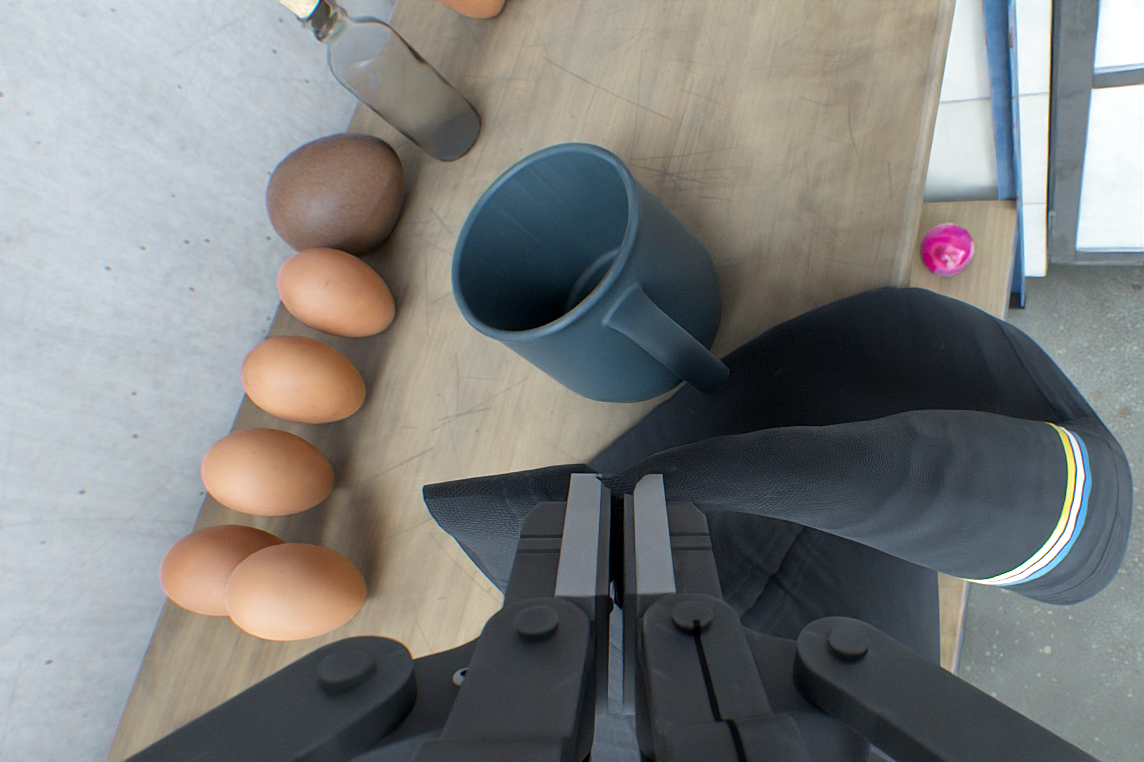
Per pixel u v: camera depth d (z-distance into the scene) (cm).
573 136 36.5
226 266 40.3
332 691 6.7
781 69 32.5
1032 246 99.4
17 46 31.2
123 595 37.3
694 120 33.6
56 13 32.4
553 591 9.3
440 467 33.3
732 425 27.2
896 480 15.4
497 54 41.0
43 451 33.8
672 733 6.2
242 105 40.2
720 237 31.0
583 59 38.0
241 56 39.9
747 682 7.5
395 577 32.4
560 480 12.2
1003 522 18.2
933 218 88.1
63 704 35.4
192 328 39.0
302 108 43.2
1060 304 105.4
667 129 34.1
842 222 28.9
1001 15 60.0
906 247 27.6
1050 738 7.2
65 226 33.6
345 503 35.0
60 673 35.2
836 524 15.2
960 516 16.9
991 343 27.8
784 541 19.3
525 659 7.4
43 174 32.7
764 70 32.9
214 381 40.3
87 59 33.7
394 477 34.2
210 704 34.5
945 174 87.4
